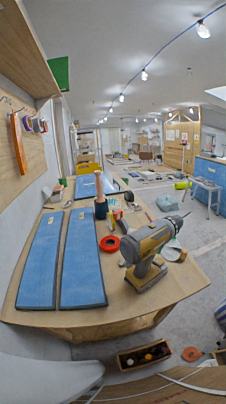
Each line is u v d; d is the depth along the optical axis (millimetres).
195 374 135
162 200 2226
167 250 472
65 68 630
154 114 4976
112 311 286
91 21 377
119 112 4632
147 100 2999
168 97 2573
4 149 422
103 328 577
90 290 336
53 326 234
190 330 584
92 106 3441
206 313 666
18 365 60
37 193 826
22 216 579
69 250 490
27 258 441
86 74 1437
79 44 696
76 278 374
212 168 1916
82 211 769
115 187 1090
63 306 283
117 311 286
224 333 440
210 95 1836
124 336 644
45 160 1017
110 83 1883
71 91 2037
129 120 8055
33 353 234
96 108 3741
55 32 428
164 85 1871
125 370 337
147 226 289
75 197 959
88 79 1626
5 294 294
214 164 1850
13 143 496
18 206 553
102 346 574
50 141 1237
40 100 740
